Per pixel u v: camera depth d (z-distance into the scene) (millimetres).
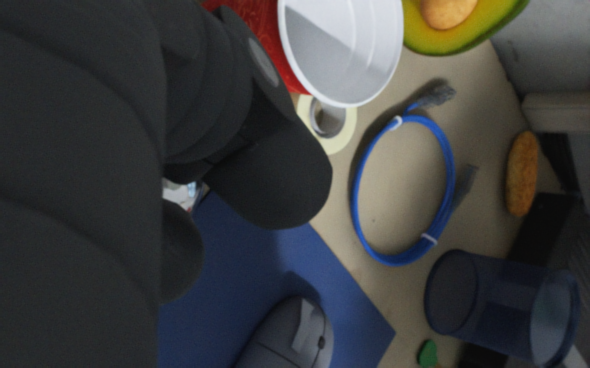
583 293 619
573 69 536
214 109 71
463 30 409
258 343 374
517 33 537
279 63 268
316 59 330
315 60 330
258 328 385
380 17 302
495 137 568
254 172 89
